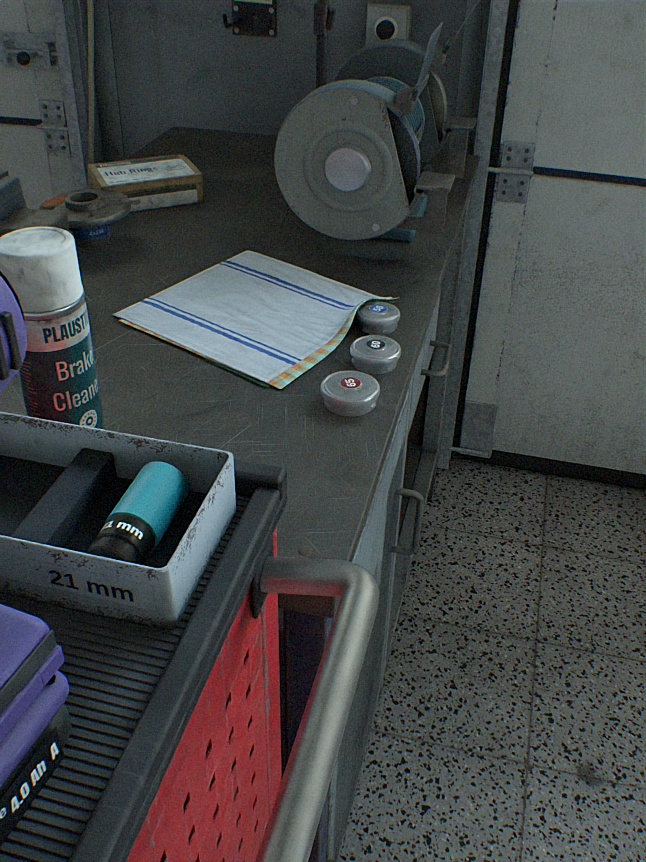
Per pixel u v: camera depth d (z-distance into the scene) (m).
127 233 1.298
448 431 2.149
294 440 0.865
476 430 2.170
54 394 0.715
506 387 2.083
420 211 1.345
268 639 0.644
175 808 0.477
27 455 0.597
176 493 0.538
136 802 0.391
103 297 1.119
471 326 2.075
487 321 1.993
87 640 0.482
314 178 1.165
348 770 1.138
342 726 0.463
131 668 0.467
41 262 0.648
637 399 2.012
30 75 1.923
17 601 0.505
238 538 0.537
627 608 1.831
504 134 1.741
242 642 0.570
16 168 2.072
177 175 1.374
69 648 0.477
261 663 0.638
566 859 1.368
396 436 1.042
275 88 1.865
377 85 1.112
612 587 1.883
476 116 1.789
